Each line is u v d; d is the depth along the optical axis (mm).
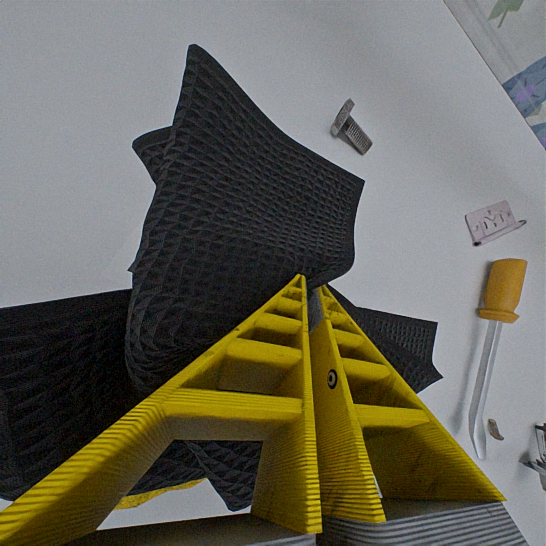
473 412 142
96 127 75
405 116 130
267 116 98
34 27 69
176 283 61
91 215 75
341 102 113
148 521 83
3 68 66
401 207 130
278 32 99
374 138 121
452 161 147
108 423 59
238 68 93
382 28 122
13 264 68
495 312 142
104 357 59
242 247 73
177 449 68
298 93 103
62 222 72
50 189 71
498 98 166
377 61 121
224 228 72
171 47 83
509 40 144
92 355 55
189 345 57
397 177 128
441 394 147
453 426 153
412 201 133
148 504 83
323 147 109
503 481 179
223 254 69
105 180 76
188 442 61
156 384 57
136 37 79
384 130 124
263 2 96
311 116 106
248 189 85
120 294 60
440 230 144
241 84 93
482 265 162
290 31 101
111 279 77
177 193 68
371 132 120
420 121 135
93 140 75
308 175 102
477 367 162
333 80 110
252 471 67
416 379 107
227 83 74
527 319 189
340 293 109
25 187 69
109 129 76
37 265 70
